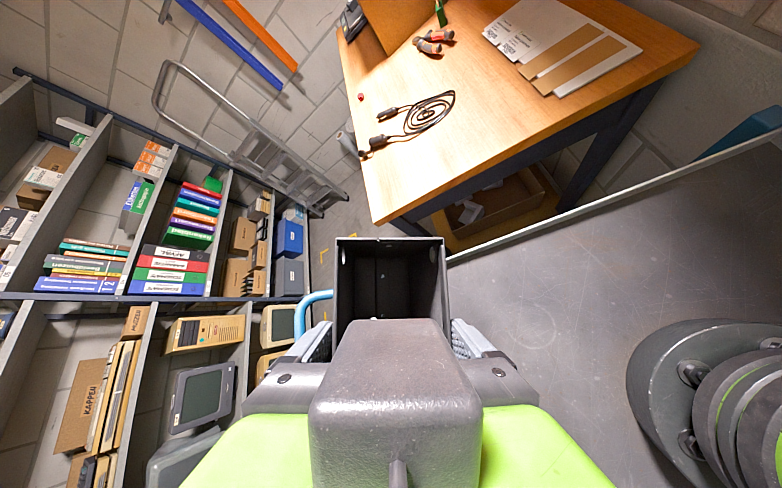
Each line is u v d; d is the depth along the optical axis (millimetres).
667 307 194
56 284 702
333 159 1788
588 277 239
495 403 53
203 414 938
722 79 218
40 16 659
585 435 205
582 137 366
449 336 114
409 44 571
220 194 1468
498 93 364
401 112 510
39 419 725
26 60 745
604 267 233
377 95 596
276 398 53
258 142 1469
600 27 282
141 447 944
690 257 192
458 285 329
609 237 236
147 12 759
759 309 156
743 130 179
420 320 60
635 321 206
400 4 509
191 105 1136
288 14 899
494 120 356
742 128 179
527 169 745
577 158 606
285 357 80
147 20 780
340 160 1819
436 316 142
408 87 521
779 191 162
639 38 253
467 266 328
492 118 359
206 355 1349
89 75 871
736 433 103
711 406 121
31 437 692
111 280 851
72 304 933
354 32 789
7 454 635
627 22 266
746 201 175
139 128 1128
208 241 1283
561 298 249
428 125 435
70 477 645
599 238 242
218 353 1413
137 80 955
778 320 148
